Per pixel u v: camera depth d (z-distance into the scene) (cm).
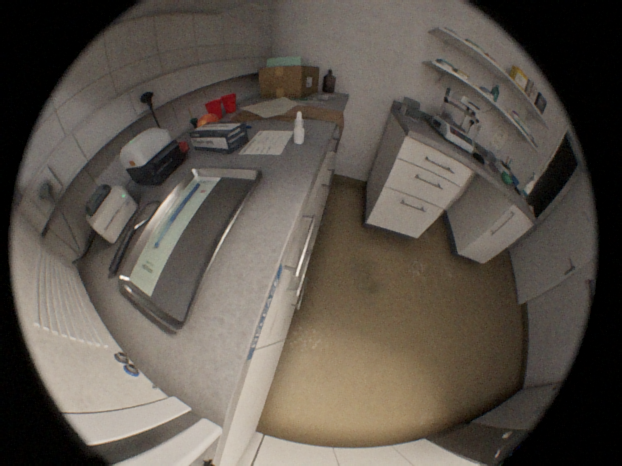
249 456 29.8
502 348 66.2
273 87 65.6
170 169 30.8
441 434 36.5
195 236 22.2
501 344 69.2
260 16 31.9
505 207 58.6
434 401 61.0
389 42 41.9
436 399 61.5
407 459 23.7
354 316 100.8
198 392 11.7
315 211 69.7
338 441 54.4
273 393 74.3
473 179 95.3
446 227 139.6
